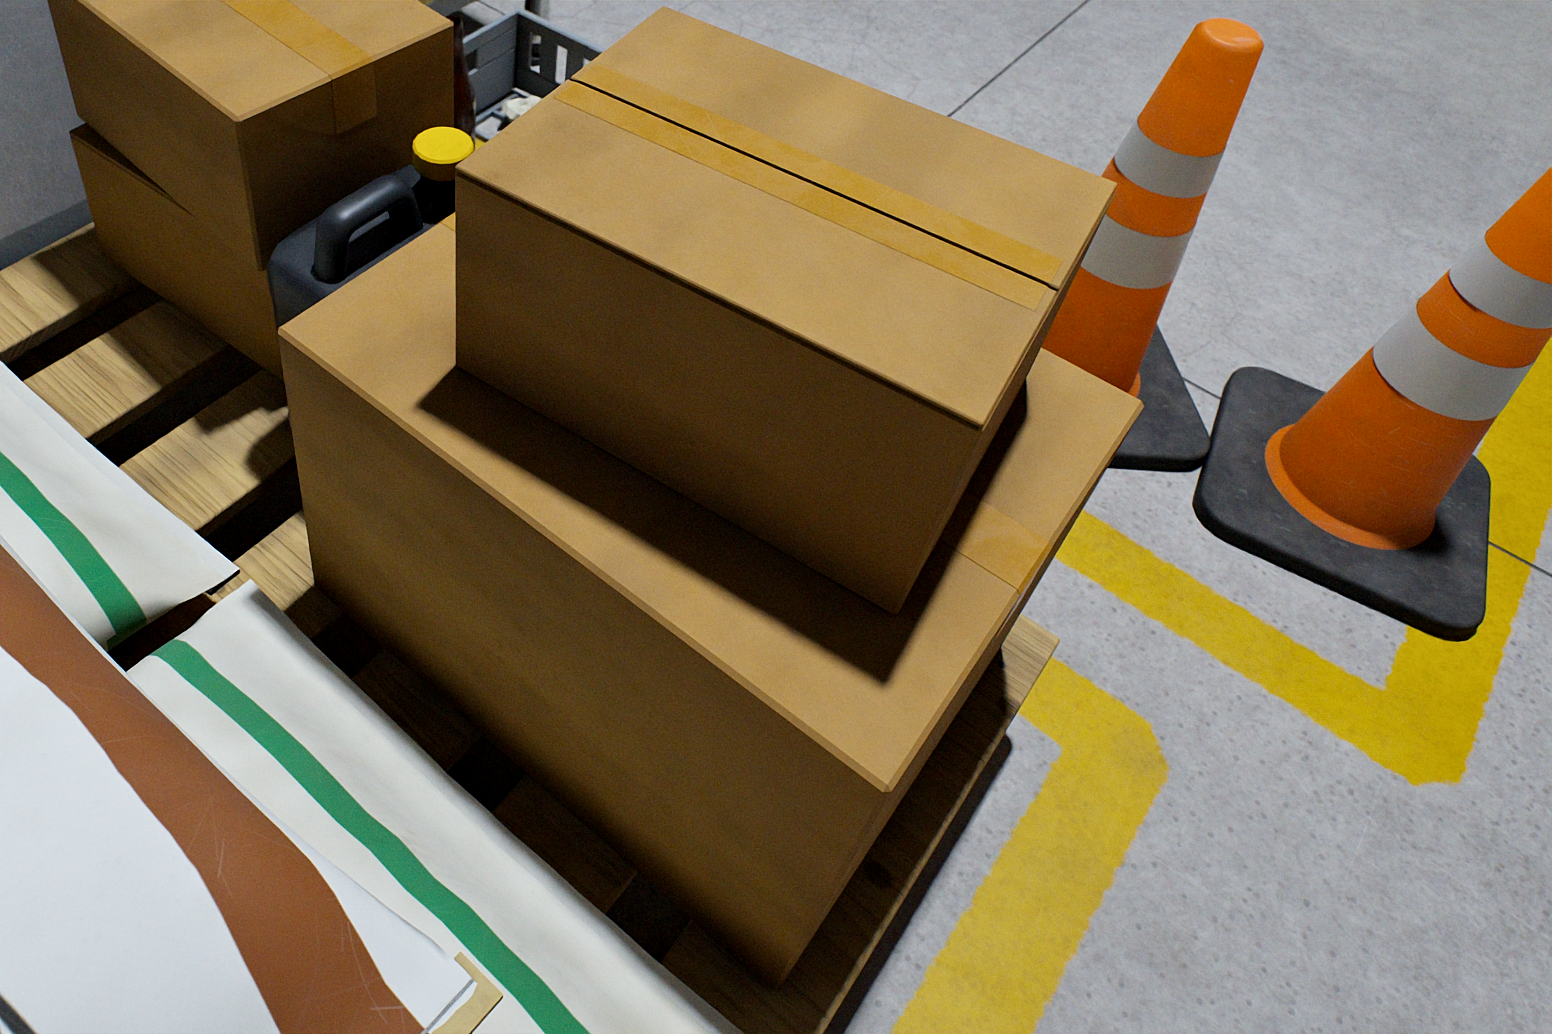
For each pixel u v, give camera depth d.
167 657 0.795
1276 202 1.663
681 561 0.656
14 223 1.223
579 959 0.716
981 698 0.932
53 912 0.482
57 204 1.252
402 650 0.908
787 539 0.654
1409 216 1.657
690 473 0.671
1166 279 1.221
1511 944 0.952
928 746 0.710
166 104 0.979
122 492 0.960
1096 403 0.762
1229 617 1.162
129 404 1.099
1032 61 1.901
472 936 0.654
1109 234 1.204
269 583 0.970
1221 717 1.084
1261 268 1.556
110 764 0.543
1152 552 1.214
